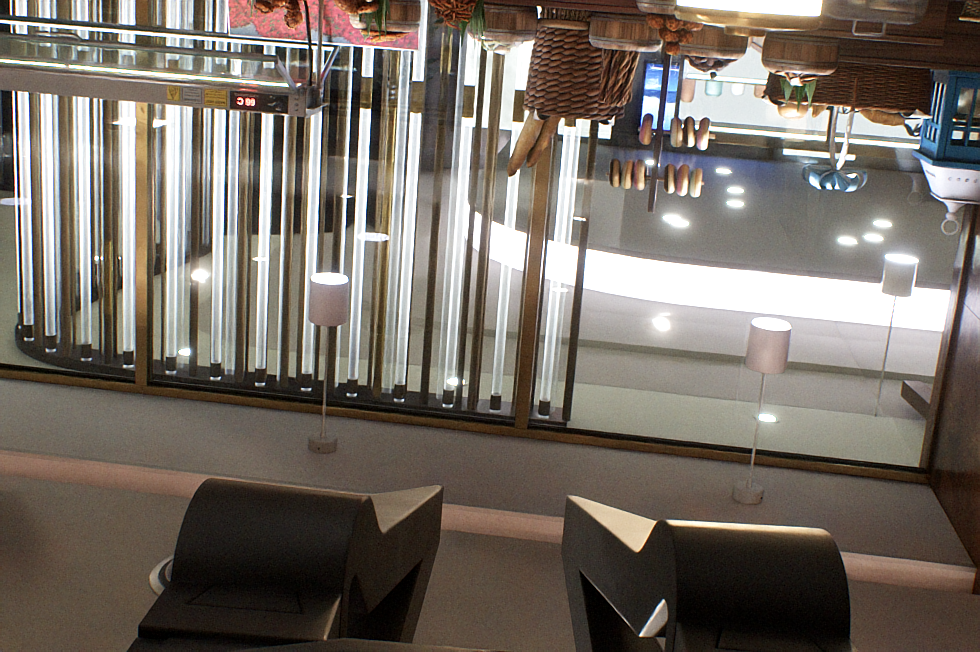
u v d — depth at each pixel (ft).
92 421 12.497
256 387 13.782
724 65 10.361
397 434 12.754
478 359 13.412
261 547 0.457
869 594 10.322
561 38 10.933
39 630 8.875
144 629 0.416
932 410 12.667
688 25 9.305
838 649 0.440
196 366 13.927
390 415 13.039
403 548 0.581
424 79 12.964
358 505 0.470
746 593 0.453
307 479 11.505
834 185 11.060
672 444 12.768
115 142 13.728
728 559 0.460
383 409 13.109
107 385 13.372
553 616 9.594
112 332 14.090
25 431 12.123
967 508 11.153
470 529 11.232
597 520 0.609
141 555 10.064
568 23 10.373
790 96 10.568
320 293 11.663
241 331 13.710
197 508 0.466
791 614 0.452
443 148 12.889
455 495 11.399
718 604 0.452
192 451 11.944
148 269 13.013
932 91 11.083
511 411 13.599
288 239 13.353
